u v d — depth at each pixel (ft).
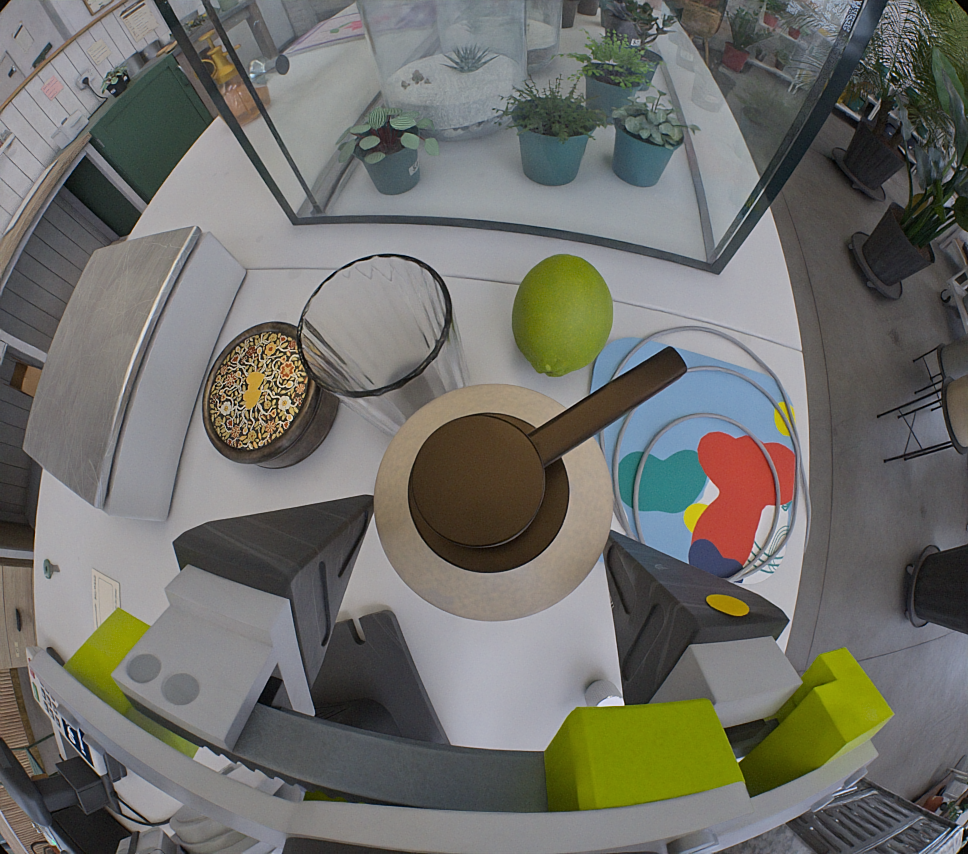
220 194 1.041
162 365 0.686
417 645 0.674
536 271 0.643
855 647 2.823
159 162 3.533
